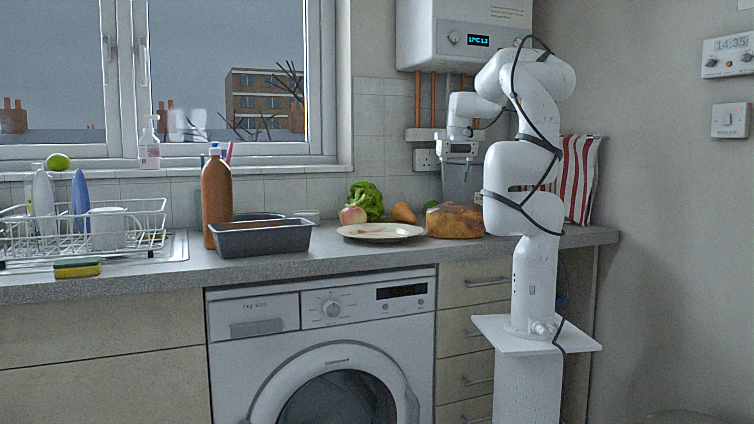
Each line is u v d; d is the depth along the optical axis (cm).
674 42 129.8
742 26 112.7
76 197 122.0
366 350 122.4
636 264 145.8
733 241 118.1
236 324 111.1
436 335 133.5
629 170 146.6
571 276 167.2
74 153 157.8
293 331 118.0
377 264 118.9
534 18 182.1
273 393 113.1
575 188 159.4
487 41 158.3
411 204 186.9
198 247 125.6
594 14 155.2
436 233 137.0
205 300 109.4
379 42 174.8
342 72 180.3
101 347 100.7
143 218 151.3
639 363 146.1
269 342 115.6
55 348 97.3
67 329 97.8
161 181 152.0
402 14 169.9
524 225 100.1
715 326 123.2
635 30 141.3
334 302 118.2
